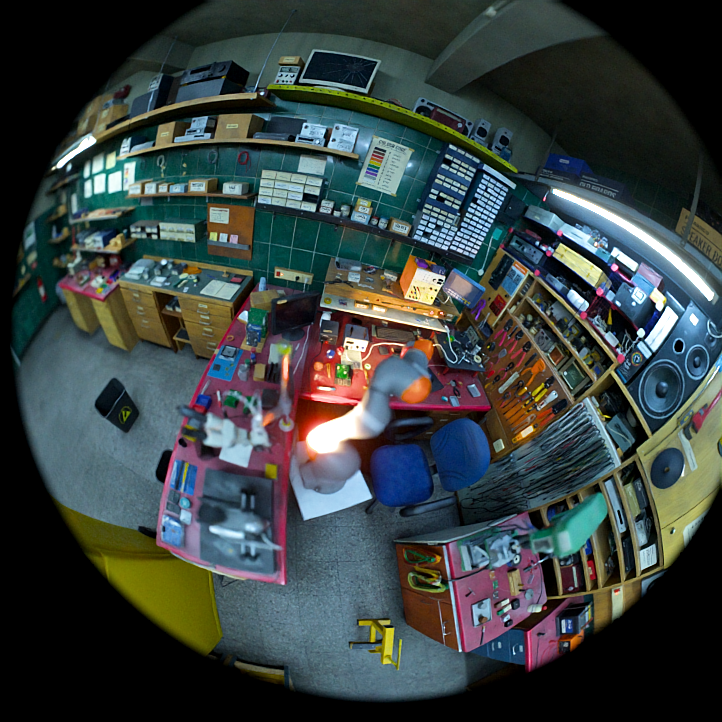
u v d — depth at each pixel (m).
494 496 1.228
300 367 1.324
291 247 1.674
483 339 1.891
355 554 1.057
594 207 0.702
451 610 0.426
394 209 1.566
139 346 1.498
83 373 0.797
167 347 1.688
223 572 0.358
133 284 1.109
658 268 0.586
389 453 1.399
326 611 0.602
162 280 1.290
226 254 1.589
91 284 0.823
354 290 1.498
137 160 0.717
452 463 1.201
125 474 0.640
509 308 1.664
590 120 0.516
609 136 0.503
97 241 0.775
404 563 0.948
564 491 0.751
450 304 1.819
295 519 1.148
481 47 0.338
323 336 1.503
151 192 0.911
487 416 1.591
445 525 1.384
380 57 0.734
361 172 1.352
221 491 0.573
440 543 0.784
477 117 1.068
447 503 0.962
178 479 0.539
